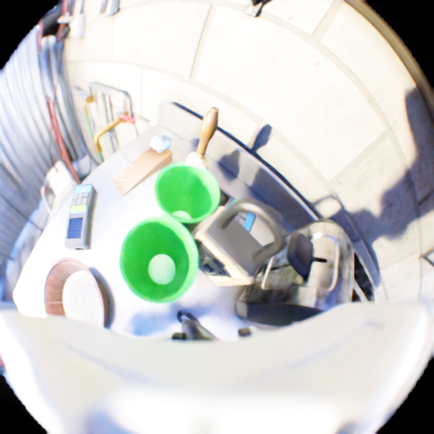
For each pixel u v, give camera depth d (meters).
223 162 0.346
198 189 0.222
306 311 0.104
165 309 0.206
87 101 0.395
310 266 0.134
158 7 0.100
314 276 0.123
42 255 0.147
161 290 0.168
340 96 0.130
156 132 0.338
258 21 0.103
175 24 0.144
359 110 0.120
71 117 0.675
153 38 0.181
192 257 0.154
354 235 0.282
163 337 0.086
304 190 0.313
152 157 0.281
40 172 0.613
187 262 0.170
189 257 0.163
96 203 0.228
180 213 0.269
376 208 0.196
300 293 0.121
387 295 0.267
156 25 0.147
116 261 0.208
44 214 0.768
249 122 0.278
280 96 0.202
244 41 0.147
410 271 0.142
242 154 0.301
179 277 0.187
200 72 0.235
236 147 0.297
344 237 0.134
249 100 0.241
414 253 0.120
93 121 0.610
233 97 0.252
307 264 0.132
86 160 1.110
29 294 0.103
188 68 0.234
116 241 0.219
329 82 0.127
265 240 0.313
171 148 0.330
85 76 0.336
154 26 0.150
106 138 0.669
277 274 0.181
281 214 0.355
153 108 0.371
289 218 0.347
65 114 0.591
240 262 0.145
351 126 0.151
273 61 0.157
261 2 0.063
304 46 0.104
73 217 0.178
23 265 0.503
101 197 0.235
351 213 0.257
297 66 0.141
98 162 1.058
